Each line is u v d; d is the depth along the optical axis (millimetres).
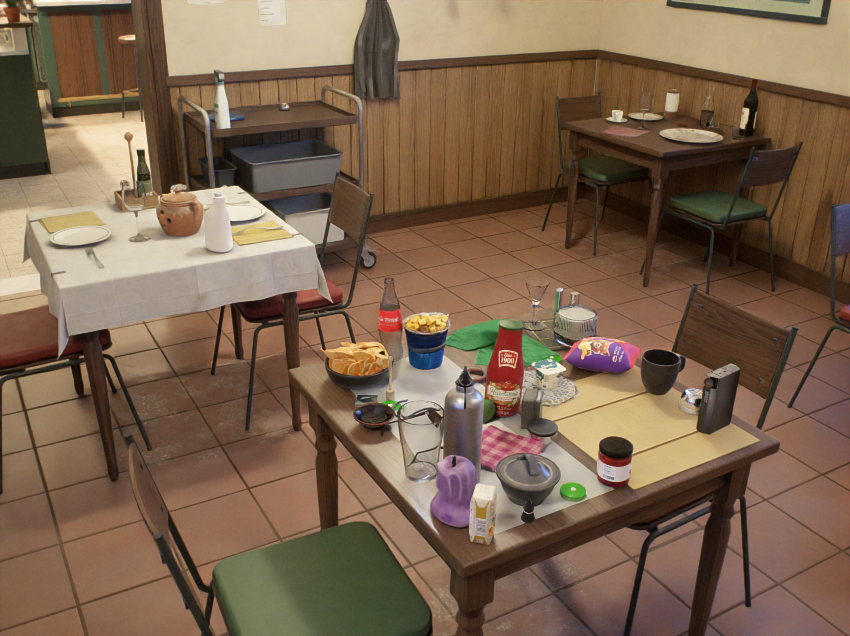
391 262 4807
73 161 6768
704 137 4457
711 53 4815
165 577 2447
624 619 2326
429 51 5003
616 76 5523
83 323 2536
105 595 2375
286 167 4310
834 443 3156
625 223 5536
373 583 1786
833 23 4126
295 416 3142
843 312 3165
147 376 3541
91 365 2661
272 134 4706
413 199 5332
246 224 3025
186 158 4441
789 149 4043
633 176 4966
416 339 2003
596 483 1634
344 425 1812
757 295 4459
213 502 2772
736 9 4577
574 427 1816
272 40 4509
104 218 3064
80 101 8377
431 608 2354
